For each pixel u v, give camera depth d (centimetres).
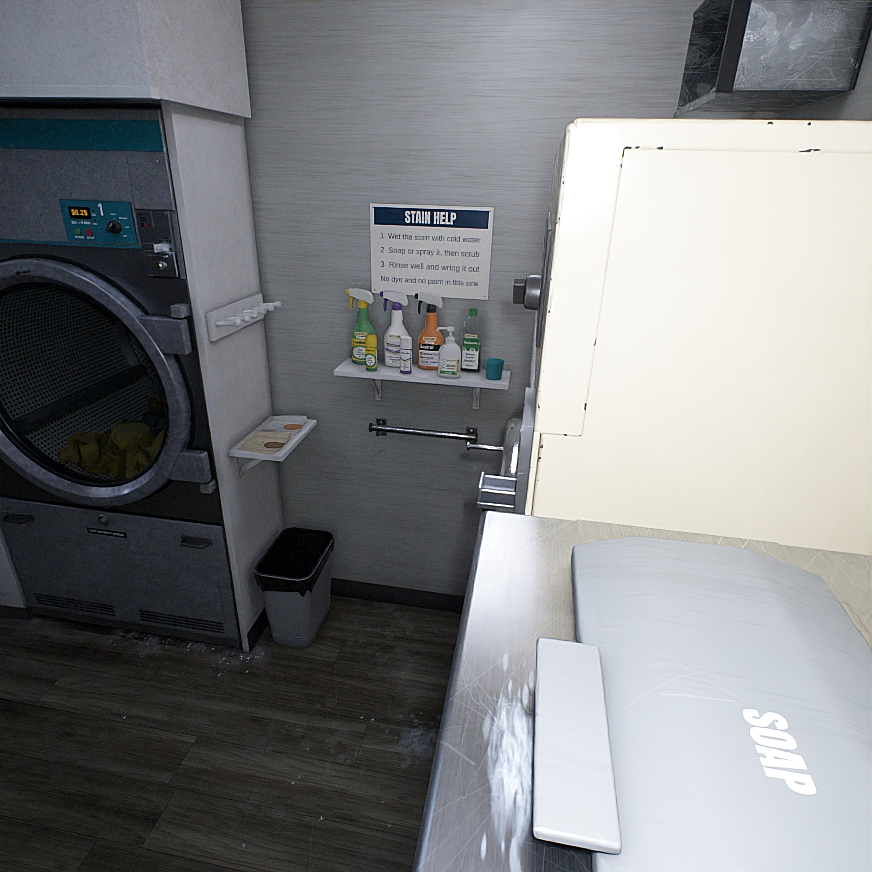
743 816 21.1
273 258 205.6
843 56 109.4
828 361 42.0
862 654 30.0
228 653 231.7
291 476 242.9
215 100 163.2
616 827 21.0
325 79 179.1
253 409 215.1
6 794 177.4
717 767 22.8
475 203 185.8
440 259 194.7
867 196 37.5
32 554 229.5
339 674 223.3
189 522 208.4
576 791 22.2
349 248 199.2
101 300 172.8
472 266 193.8
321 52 176.3
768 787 22.1
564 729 24.7
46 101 153.2
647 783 22.8
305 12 172.7
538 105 171.5
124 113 153.6
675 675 27.1
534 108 172.0
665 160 38.7
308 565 253.8
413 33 169.9
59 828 168.6
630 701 26.5
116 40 133.6
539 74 168.3
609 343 44.4
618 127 38.4
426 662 230.0
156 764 187.6
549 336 44.9
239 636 230.0
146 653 230.6
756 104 133.1
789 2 107.7
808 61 110.7
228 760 189.5
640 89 165.3
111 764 187.2
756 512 47.8
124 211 164.3
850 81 110.8
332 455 234.9
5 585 238.8
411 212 190.3
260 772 185.9
